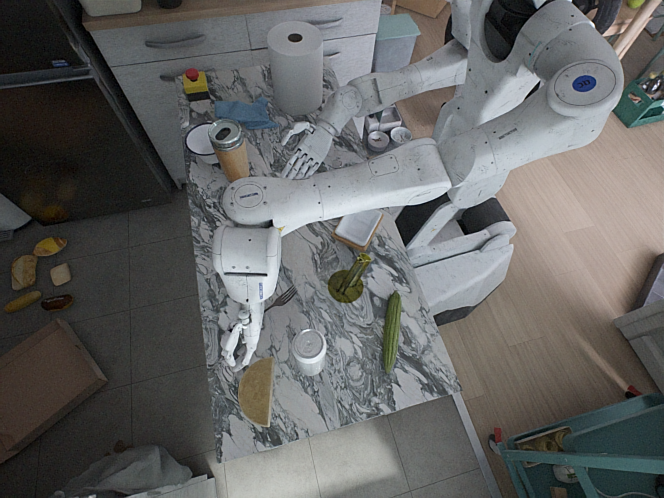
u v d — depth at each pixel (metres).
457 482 1.400
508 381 1.580
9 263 1.744
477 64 0.782
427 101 2.372
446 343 1.645
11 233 1.765
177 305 1.679
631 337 1.653
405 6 2.832
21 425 1.432
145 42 1.274
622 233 1.955
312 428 0.761
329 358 0.828
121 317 1.644
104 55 1.282
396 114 2.223
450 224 1.536
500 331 1.681
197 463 1.397
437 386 0.809
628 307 1.760
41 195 1.598
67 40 1.110
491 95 0.770
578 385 1.584
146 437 1.430
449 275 1.383
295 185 0.588
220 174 1.056
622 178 2.132
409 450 1.444
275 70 1.065
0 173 1.450
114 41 1.251
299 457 1.418
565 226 1.962
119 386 1.512
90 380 1.515
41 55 1.127
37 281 1.707
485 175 0.631
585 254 1.887
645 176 2.145
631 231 1.963
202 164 1.071
